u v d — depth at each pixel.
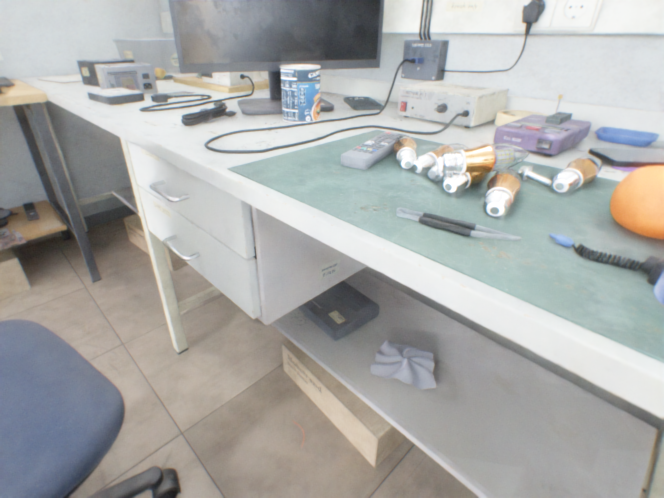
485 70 0.904
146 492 0.884
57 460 0.504
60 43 1.722
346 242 0.389
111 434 0.557
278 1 0.847
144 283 1.616
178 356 1.253
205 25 0.831
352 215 0.411
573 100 0.797
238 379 1.169
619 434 0.797
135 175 0.940
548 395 0.882
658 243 0.355
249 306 0.693
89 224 2.069
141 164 0.876
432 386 0.884
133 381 1.164
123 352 1.269
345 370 0.949
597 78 0.756
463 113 0.750
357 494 0.878
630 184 0.351
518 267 0.320
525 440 0.786
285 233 0.657
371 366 0.936
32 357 0.662
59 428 0.544
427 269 0.323
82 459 0.516
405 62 1.005
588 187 0.482
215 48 0.857
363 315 1.073
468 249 0.347
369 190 0.475
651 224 0.339
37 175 1.837
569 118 0.678
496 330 0.292
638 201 0.341
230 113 0.890
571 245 0.343
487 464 0.742
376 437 0.877
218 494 0.879
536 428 0.809
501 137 0.640
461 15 0.873
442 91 0.787
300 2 0.860
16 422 0.551
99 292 1.562
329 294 1.159
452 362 0.971
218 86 1.266
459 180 0.446
